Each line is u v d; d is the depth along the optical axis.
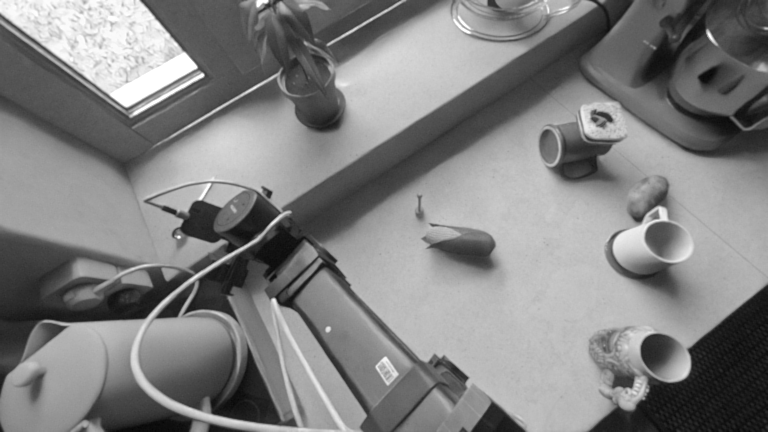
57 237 0.433
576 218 0.653
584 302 0.595
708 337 1.305
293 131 0.670
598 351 0.520
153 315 0.225
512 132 0.742
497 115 0.764
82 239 0.469
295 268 0.324
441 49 0.702
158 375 0.383
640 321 0.572
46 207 0.446
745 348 1.276
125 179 0.666
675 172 0.662
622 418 1.251
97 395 0.318
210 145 0.684
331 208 0.728
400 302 0.635
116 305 0.509
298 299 0.309
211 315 0.555
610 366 0.495
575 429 0.527
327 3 0.652
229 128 0.694
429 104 0.653
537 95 0.771
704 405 1.227
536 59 0.727
